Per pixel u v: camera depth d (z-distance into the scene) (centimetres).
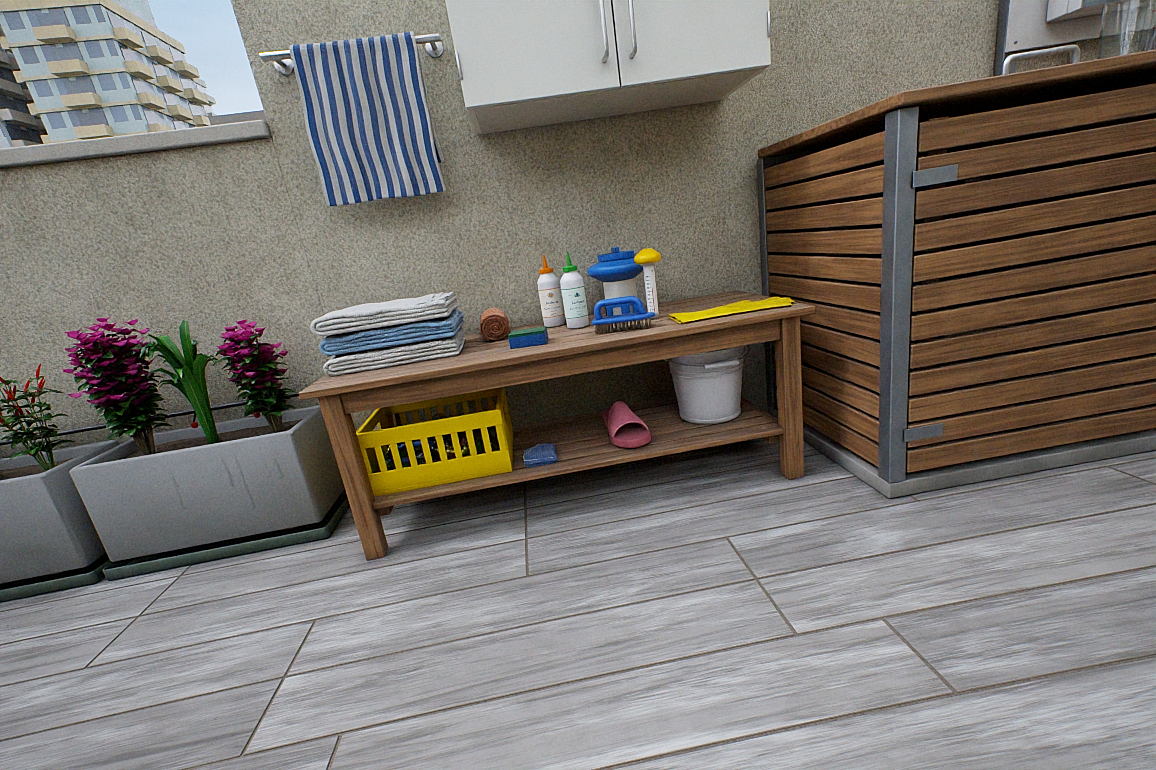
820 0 147.0
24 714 97.5
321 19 135.4
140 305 148.3
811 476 135.9
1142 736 65.6
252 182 143.3
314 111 133.5
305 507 140.4
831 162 121.2
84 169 138.5
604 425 154.4
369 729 82.0
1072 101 101.3
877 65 153.1
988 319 111.4
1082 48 158.4
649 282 134.3
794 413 130.8
